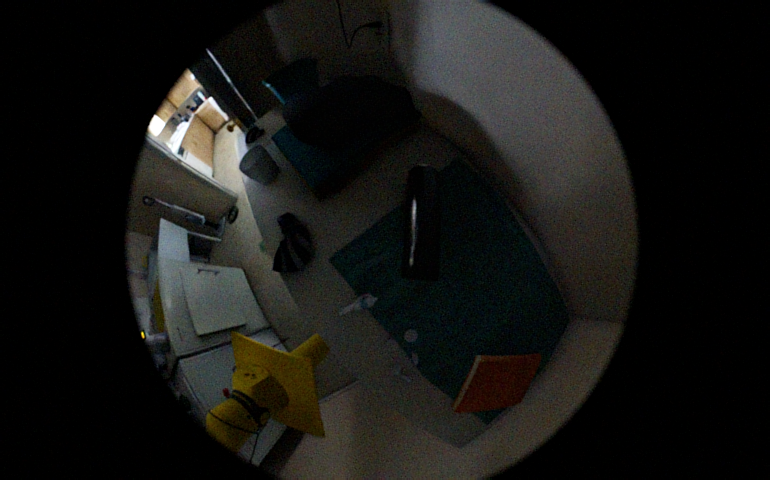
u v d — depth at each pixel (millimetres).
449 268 274
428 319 255
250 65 469
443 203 303
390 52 220
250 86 630
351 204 311
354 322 261
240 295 970
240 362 276
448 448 176
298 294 275
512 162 236
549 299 240
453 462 121
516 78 106
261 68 560
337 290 275
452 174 317
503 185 296
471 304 257
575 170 118
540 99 101
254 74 564
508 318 243
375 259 284
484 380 195
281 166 349
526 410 141
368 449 283
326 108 220
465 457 120
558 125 103
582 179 112
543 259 265
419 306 262
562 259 226
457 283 267
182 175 623
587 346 118
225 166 1604
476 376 199
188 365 229
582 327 170
